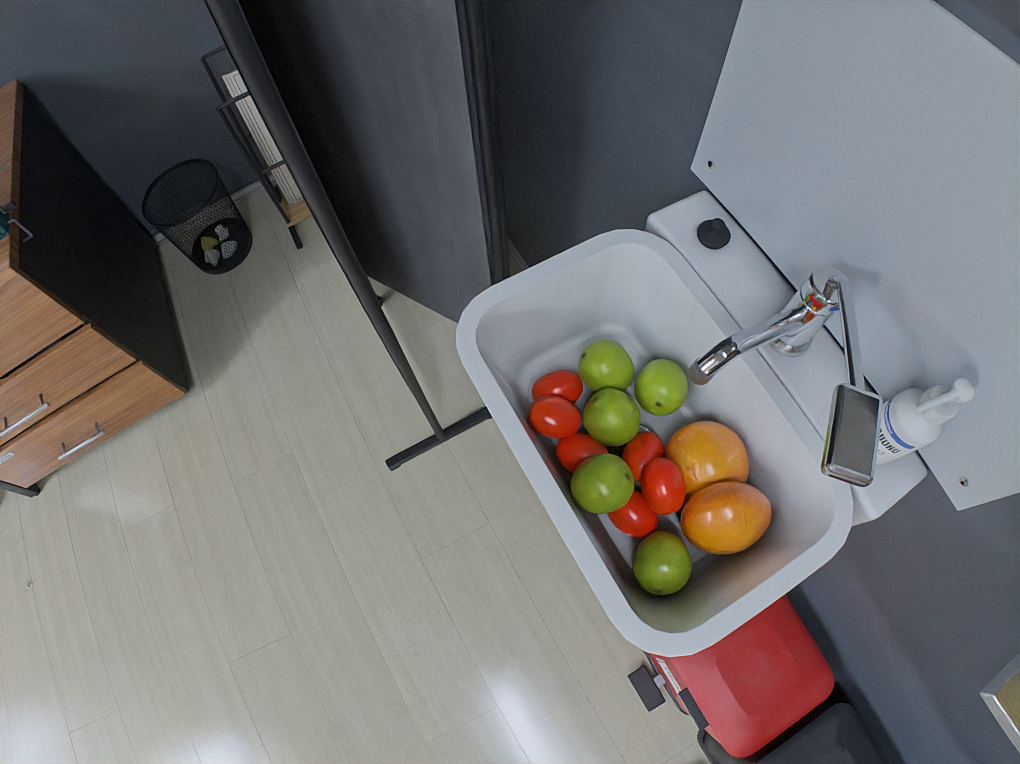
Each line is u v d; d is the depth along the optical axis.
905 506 0.589
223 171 1.673
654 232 0.660
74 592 1.302
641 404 0.664
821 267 0.494
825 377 0.566
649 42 0.622
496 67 1.078
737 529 0.552
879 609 0.722
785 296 0.606
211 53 1.262
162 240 1.736
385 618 1.276
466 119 0.691
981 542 0.486
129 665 1.228
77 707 1.180
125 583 1.314
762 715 0.825
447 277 1.144
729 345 0.474
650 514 0.606
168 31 1.197
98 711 1.178
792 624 0.885
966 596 0.533
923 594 0.611
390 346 0.903
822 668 0.852
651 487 0.588
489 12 0.542
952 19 0.297
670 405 0.643
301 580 1.315
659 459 0.602
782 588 0.487
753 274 0.618
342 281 1.644
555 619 1.263
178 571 1.327
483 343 0.621
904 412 0.449
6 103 1.003
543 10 0.796
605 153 0.870
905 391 0.461
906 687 0.720
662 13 0.571
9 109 0.991
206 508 1.391
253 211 1.774
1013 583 0.458
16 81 1.038
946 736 0.657
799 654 0.861
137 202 1.573
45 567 1.329
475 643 1.248
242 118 1.550
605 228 1.013
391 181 0.926
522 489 1.385
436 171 0.836
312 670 1.230
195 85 1.372
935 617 0.601
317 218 0.596
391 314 1.592
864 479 0.333
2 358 0.960
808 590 0.918
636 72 0.680
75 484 1.425
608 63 0.725
